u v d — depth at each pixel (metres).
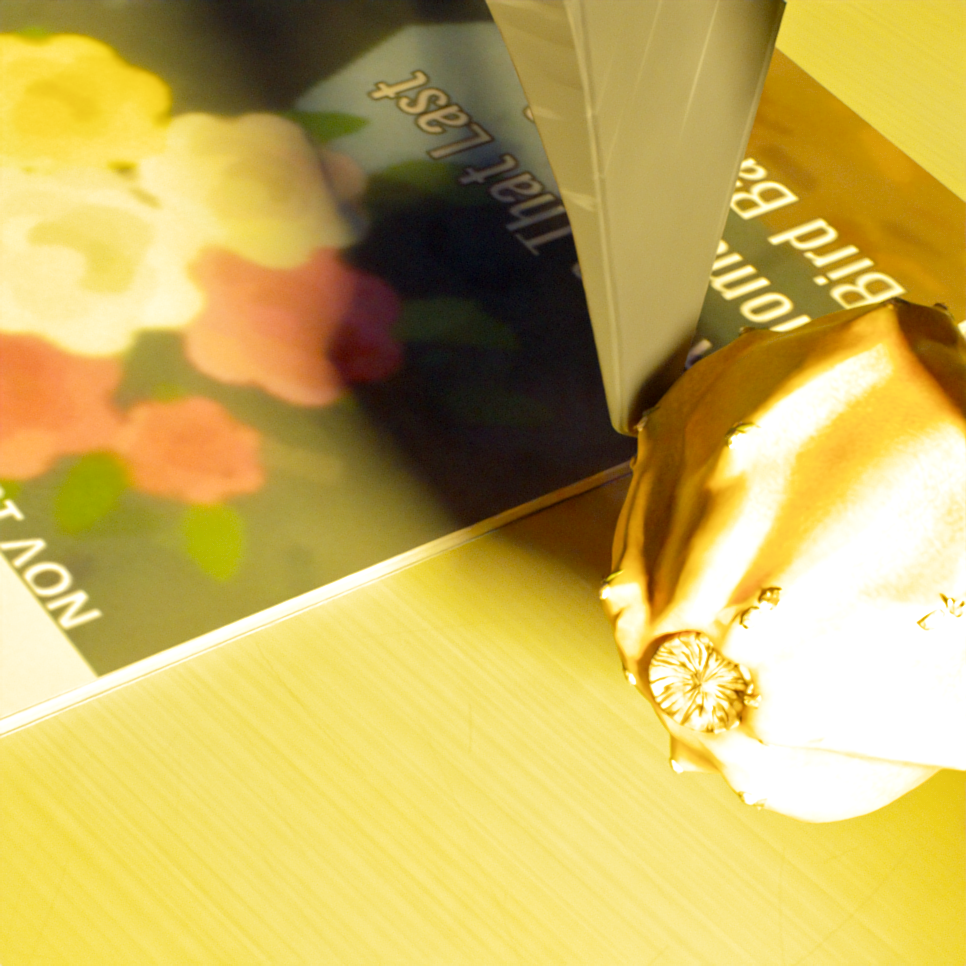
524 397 0.528
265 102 0.586
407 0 0.620
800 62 0.629
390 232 0.560
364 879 0.445
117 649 0.468
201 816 0.450
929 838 0.466
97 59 0.590
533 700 0.477
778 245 0.572
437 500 0.504
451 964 0.435
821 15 0.644
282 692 0.472
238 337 0.531
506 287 0.551
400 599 0.491
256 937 0.434
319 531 0.495
